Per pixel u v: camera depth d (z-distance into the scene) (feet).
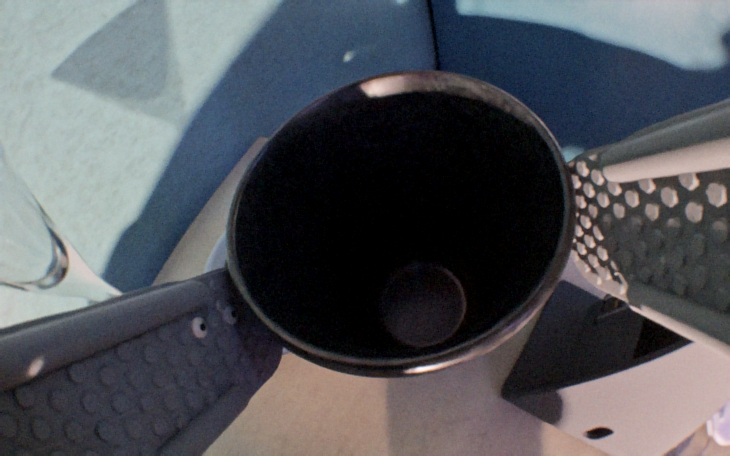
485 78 1.863
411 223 0.422
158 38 0.522
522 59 1.578
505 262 0.285
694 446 0.177
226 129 0.800
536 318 0.409
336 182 0.324
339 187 0.331
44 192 0.401
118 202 0.577
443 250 0.457
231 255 0.189
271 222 0.250
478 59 1.762
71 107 0.406
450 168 0.313
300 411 0.429
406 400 0.402
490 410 0.359
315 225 0.323
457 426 0.360
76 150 0.448
